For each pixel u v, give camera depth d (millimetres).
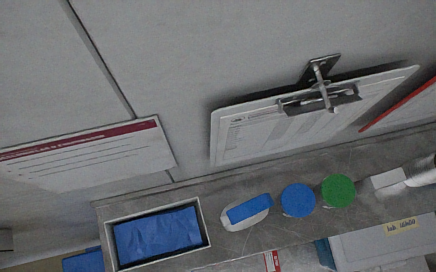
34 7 210
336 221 916
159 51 289
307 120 524
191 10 248
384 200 928
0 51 242
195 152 648
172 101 395
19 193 637
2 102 310
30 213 851
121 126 421
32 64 265
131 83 331
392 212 921
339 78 449
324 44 347
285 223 914
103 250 898
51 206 828
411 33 369
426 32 376
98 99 348
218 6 250
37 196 694
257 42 312
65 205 857
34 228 1116
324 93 393
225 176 908
